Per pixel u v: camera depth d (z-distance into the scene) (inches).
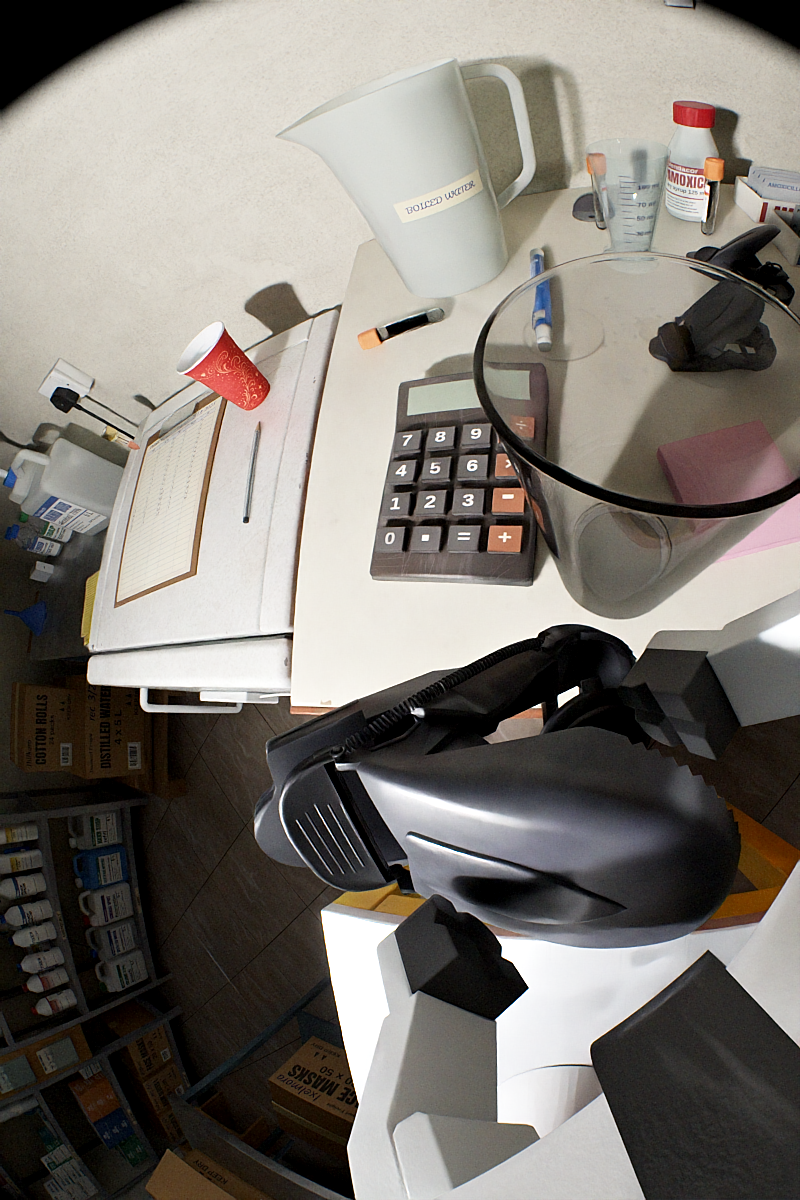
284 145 7.80
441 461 9.10
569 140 7.89
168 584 16.90
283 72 4.39
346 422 11.28
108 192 6.98
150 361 18.90
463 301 10.59
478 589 9.12
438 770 2.17
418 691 2.68
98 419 20.82
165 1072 46.63
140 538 18.65
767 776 33.07
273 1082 27.71
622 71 4.16
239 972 52.14
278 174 9.19
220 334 12.45
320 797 2.68
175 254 11.93
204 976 54.97
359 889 3.11
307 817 2.69
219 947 54.09
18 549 42.58
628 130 6.80
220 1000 53.16
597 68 4.29
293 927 49.35
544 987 8.30
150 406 23.23
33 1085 20.79
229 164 8.03
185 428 18.88
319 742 2.79
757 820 32.73
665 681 2.29
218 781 57.06
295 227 12.26
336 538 10.69
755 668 1.99
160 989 59.75
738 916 7.38
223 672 14.75
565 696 8.17
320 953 47.38
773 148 5.03
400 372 10.90
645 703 2.54
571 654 3.52
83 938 53.12
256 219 11.32
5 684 48.75
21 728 41.18
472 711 2.51
